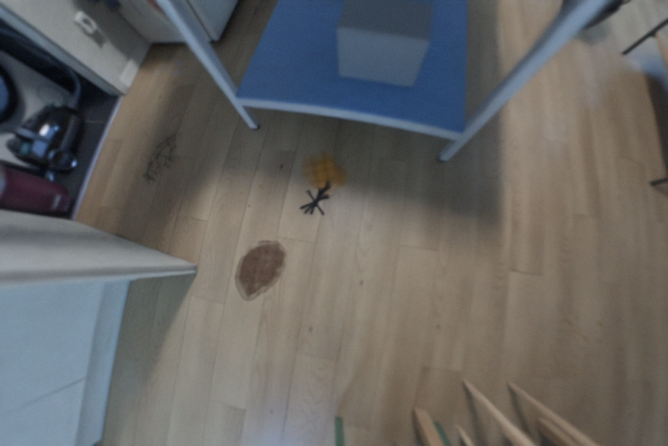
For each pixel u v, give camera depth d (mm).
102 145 968
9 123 791
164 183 920
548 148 911
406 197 883
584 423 712
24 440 461
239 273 846
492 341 782
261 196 896
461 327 795
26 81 814
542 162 900
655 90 968
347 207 881
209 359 792
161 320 820
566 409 726
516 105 951
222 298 831
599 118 937
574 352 762
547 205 866
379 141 926
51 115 825
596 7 266
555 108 947
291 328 809
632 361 744
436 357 779
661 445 677
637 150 905
